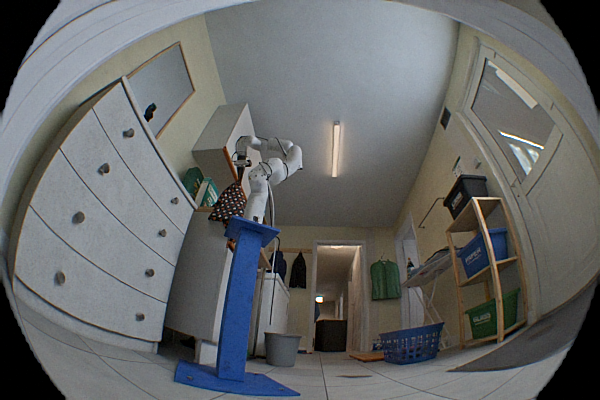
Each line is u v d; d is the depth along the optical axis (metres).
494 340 0.730
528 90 0.671
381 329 3.002
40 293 0.154
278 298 2.001
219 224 1.202
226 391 0.440
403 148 2.602
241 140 1.456
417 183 2.951
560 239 0.488
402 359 1.108
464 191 1.345
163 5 0.291
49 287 0.203
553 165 0.580
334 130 2.444
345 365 1.348
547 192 0.661
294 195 3.561
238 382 0.569
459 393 0.252
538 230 0.736
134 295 0.591
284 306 2.341
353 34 1.565
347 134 2.535
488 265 0.926
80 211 0.371
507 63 0.797
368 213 3.834
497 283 0.807
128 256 0.597
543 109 0.573
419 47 1.528
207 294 0.957
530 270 0.736
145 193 0.715
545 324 0.289
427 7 0.533
